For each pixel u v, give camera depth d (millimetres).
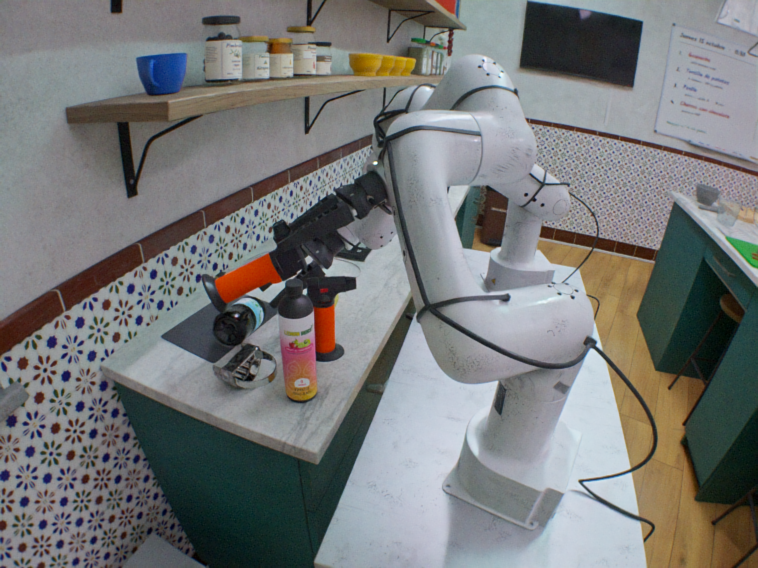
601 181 3445
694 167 3110
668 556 1204
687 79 2815
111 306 709
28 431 539
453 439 576
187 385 676
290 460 630
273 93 691
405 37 2090
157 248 797
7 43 389
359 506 472
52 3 434
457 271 344
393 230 802
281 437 603
